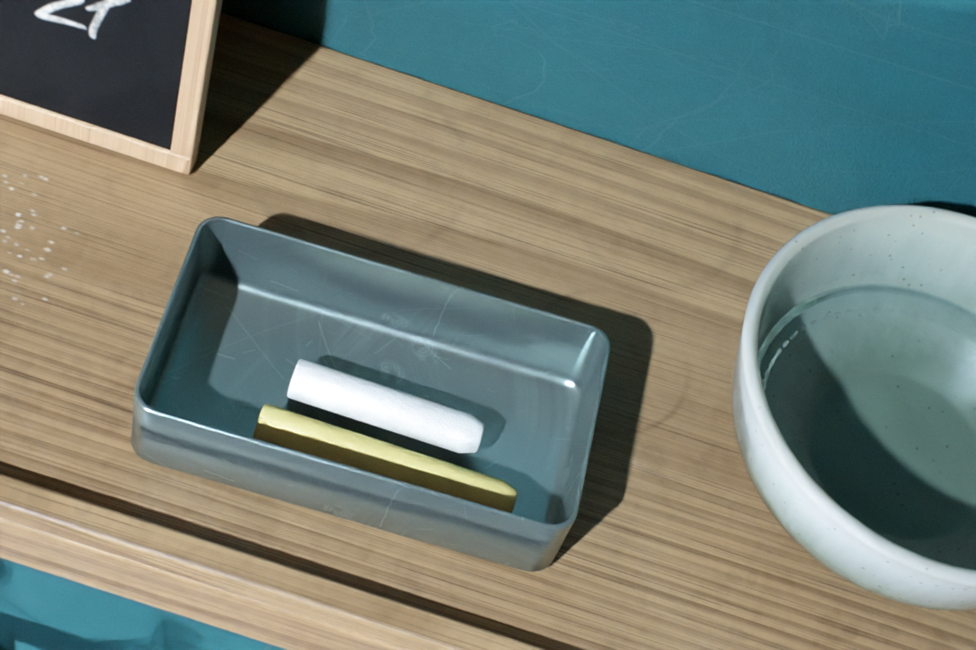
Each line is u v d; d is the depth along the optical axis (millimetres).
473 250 465
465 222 469
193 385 425
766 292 412
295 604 394
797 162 484
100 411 417
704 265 477
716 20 450
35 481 404
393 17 478
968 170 470
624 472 437
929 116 458
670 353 459
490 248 466
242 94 478
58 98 450
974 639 431
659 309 466
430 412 419
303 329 440
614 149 494
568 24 464
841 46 446
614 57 469
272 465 398
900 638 427
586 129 494
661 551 427
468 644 395
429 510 400
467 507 395
